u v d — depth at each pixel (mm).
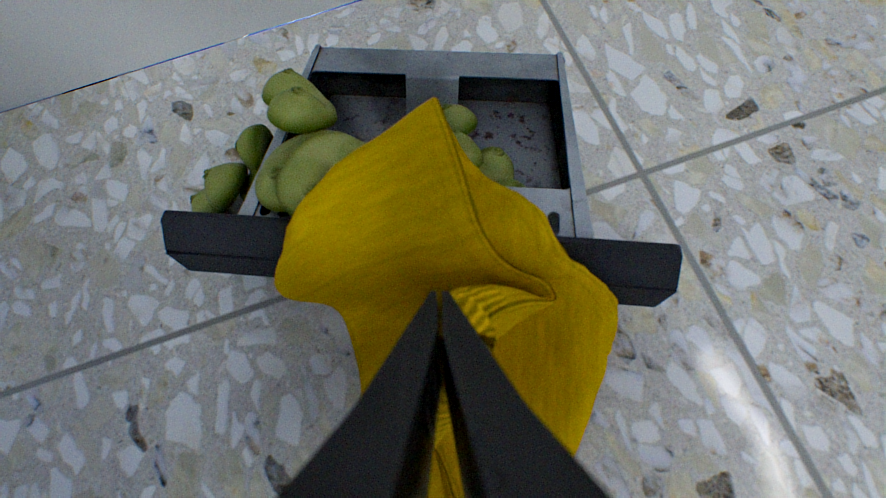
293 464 170
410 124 134
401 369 79
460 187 123
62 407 182
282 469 169
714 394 168
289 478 168
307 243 139
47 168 220
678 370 172
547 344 168
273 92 167
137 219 208
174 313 192
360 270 145
